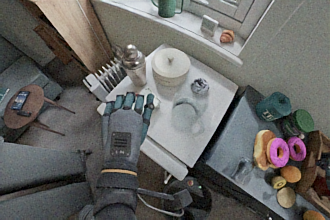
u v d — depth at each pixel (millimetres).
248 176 406
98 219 123
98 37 1047
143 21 684
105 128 201
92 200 952
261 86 528
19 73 1103
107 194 143
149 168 1193
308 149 426
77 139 1275
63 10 686
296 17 267
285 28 305
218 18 552
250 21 468
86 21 862
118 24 854
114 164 166
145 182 1142
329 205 346
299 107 456
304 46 302
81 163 1008
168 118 508
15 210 398
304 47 304
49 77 1336
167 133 486
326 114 387
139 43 903
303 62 334
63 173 760
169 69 499
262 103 461
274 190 384
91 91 817
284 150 367
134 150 196
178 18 592
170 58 489
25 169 506
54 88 1317
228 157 433
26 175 502
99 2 709
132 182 162
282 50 356
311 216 311
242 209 1038
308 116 391
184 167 452
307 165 391
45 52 1589
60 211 605
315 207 351
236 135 464
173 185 948
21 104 871
